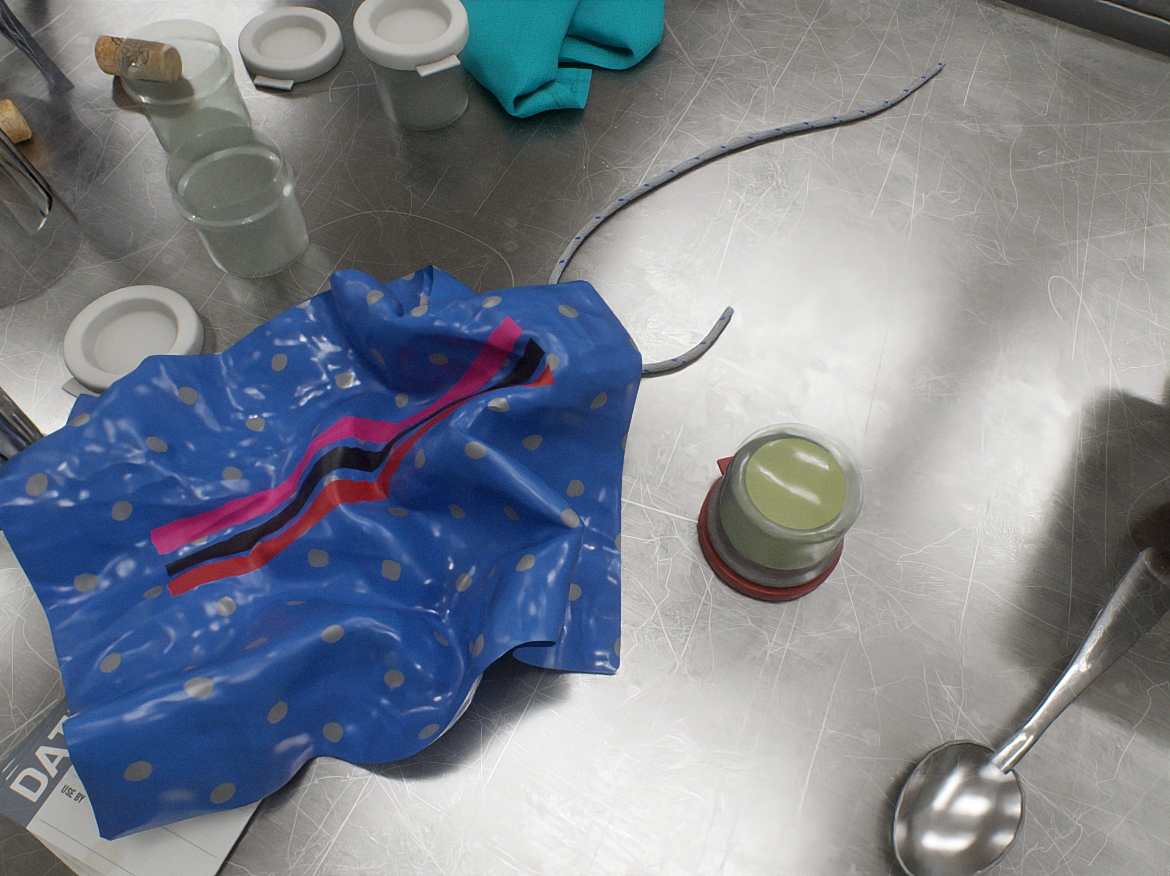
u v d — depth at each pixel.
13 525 0.326
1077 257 0.463
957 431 0.404
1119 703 0.342
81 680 0.315
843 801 0.320
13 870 0.301
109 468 0.343
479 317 0.347
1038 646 0.353
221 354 0.402
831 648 0.350
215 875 0.302
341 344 0.406
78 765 0.261
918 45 0.552
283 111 0.503
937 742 0.332
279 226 0.457
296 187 0.472
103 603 0.340
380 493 0.369
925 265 0.457
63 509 0.334
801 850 0.311
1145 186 0.492
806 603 0.359
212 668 0.284
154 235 0.451
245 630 0.328
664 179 0.478
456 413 0.326
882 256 0.459
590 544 0.366
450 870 0.305
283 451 0.385
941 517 0.381
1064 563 0.372
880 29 0.559
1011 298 0.447
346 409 0.381
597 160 0.490
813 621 0.355
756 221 0.469
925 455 0.397
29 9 0.544
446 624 0.344
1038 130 0.514
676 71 0.532
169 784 0.280
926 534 0.377
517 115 0.494
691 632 0.351
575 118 0.507
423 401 0.392
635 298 0.439
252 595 0.348
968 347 0.430
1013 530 0.379
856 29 0.559
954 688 0.343
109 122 0.494
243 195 0.468
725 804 0.319
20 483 0.329
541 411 0.331
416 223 0.461
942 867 0.306
